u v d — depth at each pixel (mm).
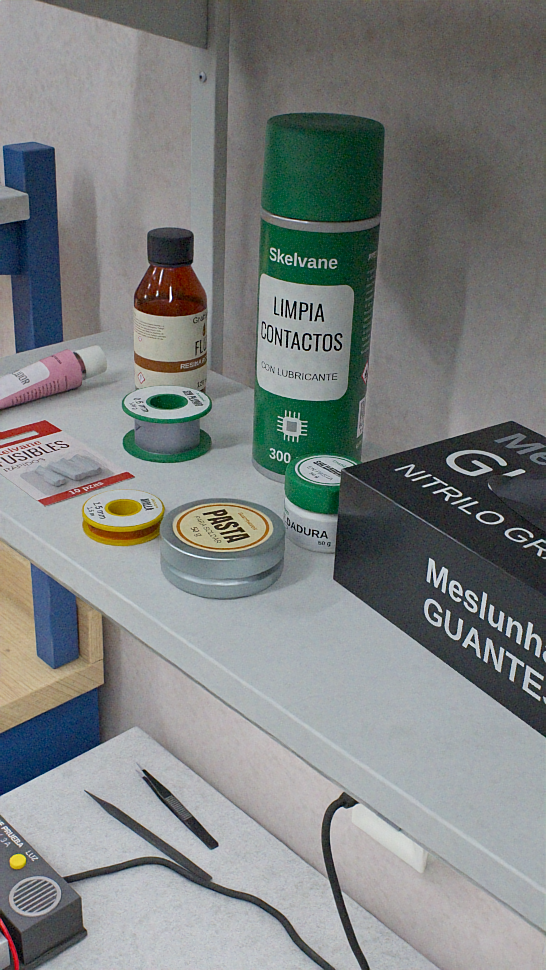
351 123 588
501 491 515
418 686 486
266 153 587
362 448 700
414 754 447
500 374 661
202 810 973
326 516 574
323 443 638
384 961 837
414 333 701
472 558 470
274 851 933
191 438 681
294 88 715
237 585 537
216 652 503
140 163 853
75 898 824
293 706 471
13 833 879
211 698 1000
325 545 580
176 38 698
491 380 667
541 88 586
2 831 881
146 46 809
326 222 580
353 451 654
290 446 640
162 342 721
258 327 631
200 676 509
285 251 592
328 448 640
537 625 446
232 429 718
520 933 789
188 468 666
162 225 856
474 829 411
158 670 1055
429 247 672
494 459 549
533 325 634
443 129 640
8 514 608
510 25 588
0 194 841
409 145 661
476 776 436
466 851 409
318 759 460
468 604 479
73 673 1059
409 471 533
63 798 979
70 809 967
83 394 760
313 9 684
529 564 460
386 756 445
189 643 509
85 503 600
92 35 851
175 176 827
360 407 645
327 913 876
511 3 584
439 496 511
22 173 850
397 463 540
